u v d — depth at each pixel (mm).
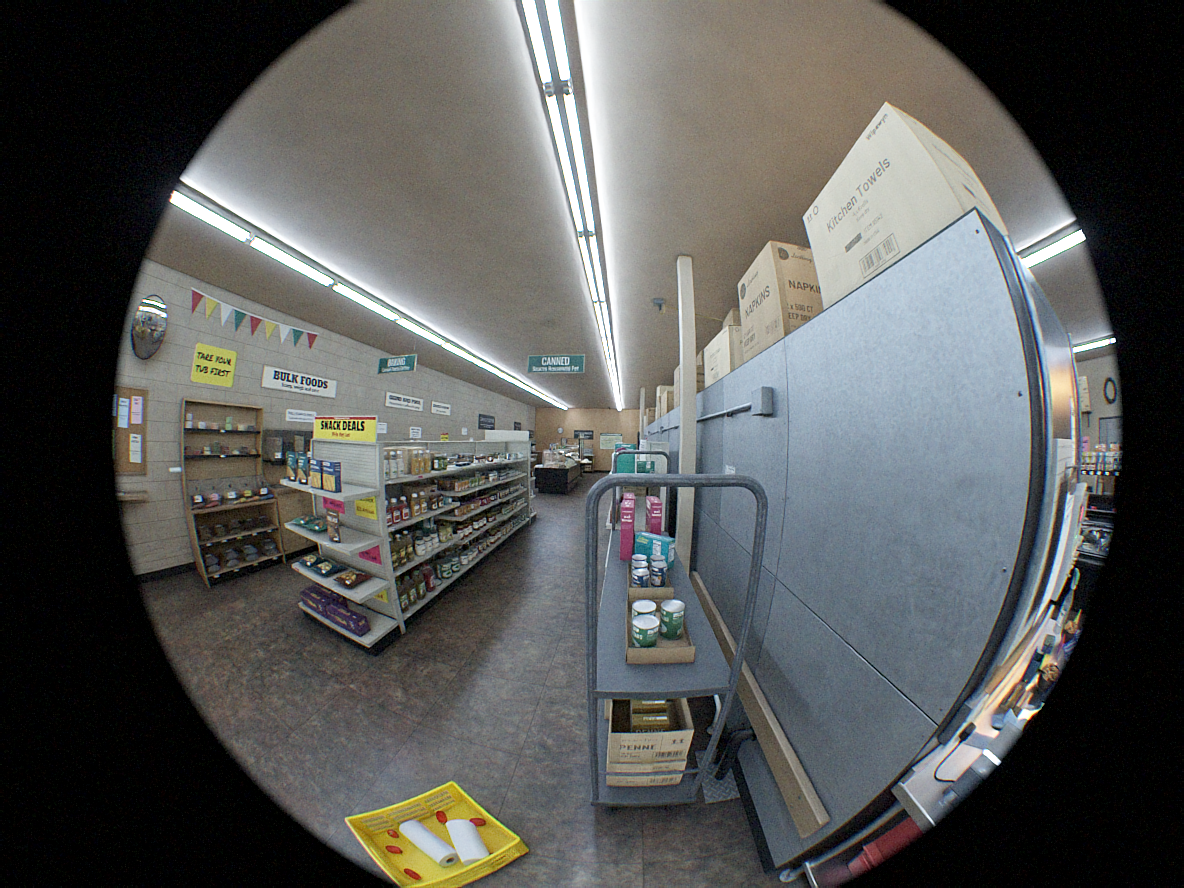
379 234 1634
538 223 1897
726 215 1724
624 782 661
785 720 632
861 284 579
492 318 3735
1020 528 146
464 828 328
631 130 1077
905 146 245
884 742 230
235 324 1468
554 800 657
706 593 1782
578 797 692
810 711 536
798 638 738
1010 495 179
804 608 751
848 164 465
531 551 4094
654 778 658
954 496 307
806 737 491
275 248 1120
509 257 2335
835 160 966
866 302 544
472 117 871
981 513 238
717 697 1200
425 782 552
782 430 1038
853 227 547
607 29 455
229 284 1125
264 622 971
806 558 800
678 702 926
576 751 1004
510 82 703
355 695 916
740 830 407
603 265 2541
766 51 446
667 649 712
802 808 267
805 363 868
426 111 734
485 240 2038
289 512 2202
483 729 1052
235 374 1612
